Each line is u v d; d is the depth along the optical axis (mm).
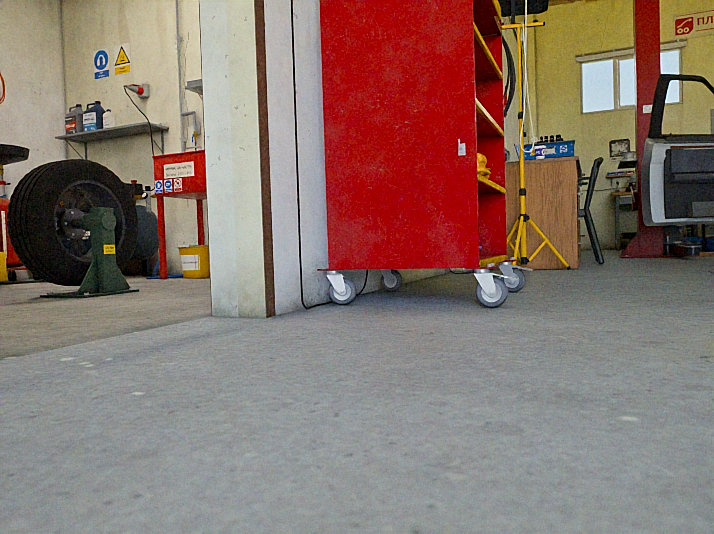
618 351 992
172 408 725
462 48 1651
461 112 1662
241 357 1051
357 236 1822
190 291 2764
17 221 2501
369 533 395
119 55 4838
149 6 4677
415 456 536
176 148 4633
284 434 611
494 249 2232
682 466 490
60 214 2759
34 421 685
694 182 3949
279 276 1709
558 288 2274
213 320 1610
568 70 8782
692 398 692
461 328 1315
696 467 487
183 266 4046
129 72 4801
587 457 518
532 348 1046
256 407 718
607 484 460
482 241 2250
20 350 1201
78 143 5098
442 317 1517
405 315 1585
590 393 731
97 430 644
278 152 1713
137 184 4415
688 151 3941
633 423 608
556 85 8866
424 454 540
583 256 5974
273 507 440
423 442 573
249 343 1203
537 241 3674
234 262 1669
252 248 1640
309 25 1916
